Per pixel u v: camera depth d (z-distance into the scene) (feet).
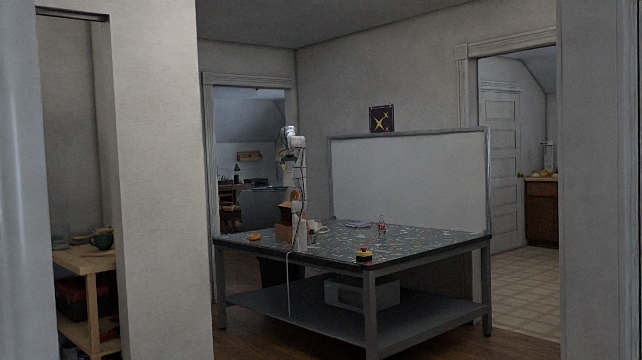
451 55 13.740
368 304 10.084
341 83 16.907
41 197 1.440
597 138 4.069
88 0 7.843
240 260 23.044
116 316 10.383
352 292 12.720
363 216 15.888
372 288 10.090
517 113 22.999
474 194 13.088
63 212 11.425
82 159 11.653
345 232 13.938
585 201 4.168
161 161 8.602
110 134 8.348
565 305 4.345
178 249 8.817
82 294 10.133
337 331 11.376
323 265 10.749
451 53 13.736
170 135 8.692
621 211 3.981
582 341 4.260
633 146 4.025
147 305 8.496
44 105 11.152
